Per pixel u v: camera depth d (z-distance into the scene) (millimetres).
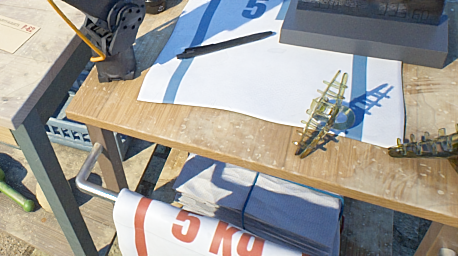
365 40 542
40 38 698
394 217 1106
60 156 1243
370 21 564
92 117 596
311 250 712
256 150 496
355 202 854
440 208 403
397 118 478
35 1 789
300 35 585
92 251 928
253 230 771
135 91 613
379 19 563
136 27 580
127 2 564
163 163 1394
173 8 737
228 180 799
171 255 562
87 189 609
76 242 873
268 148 494
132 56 623
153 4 722
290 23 597
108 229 1041
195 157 852
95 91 633
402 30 540
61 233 1063
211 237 517
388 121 478
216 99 563
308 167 465
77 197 1128
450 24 564
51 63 643
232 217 783
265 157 486
